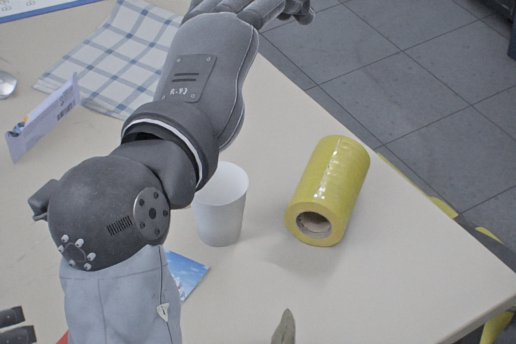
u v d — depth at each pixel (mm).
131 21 1594
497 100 2634
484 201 2350
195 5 722
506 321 1718
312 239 1242
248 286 1201
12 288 1201
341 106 2619
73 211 538
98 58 1538
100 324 545
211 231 1224
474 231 1774
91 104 1460
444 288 1197
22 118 1442
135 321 542
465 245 1249
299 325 1156
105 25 1601
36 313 1172
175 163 572
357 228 1273
